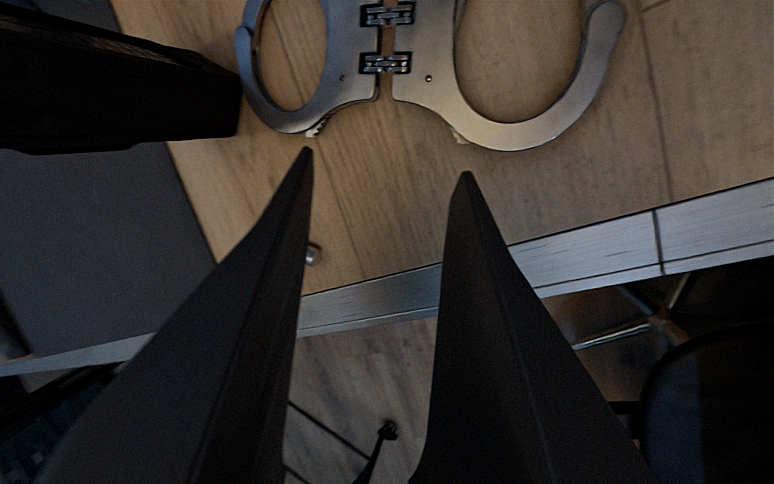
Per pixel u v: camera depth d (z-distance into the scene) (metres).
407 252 0.190
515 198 0.156
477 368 0.062
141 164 0.266
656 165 0.128
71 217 0.353
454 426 0.072
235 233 0.246
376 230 0.194
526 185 0.152
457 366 0.073
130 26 0.227
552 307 0.940
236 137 0.217
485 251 0.063
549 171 0.146
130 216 0.298
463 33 0.143
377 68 0.155
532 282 0.165
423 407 1.269
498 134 0.141
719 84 0.112
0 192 0.430
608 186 0.138
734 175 0.118
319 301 0.231
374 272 0.204
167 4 0.207
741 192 0.118
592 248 0.148
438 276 0.186
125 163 0.275
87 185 0.316
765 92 0.107
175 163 0.251
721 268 0.735
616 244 0.143
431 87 0.147
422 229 0.181
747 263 0.710
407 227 0.185
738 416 0.400
